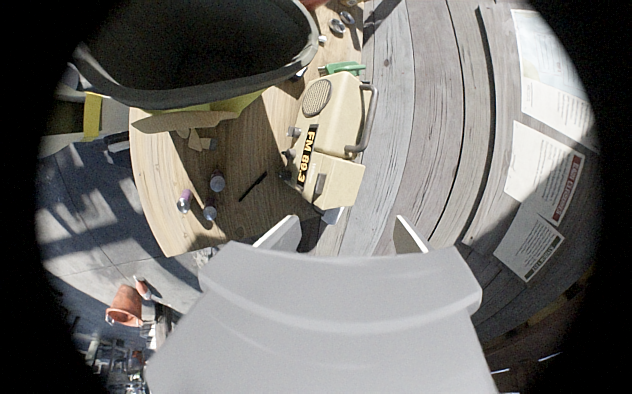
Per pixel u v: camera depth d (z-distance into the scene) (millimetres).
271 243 71
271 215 412
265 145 315
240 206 334
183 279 777
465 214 254
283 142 343
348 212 650
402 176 425
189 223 241
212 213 235
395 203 463
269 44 119
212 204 240
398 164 426
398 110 367
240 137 265
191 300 863
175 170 181
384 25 196
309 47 92
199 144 200
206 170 239
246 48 126
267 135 307
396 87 335
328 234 794
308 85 281
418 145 352
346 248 700
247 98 127
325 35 218
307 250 1024
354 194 325
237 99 114
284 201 423
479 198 207
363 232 600
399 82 317
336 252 768
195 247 267
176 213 208
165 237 189
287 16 56
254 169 323
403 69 278
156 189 151
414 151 369
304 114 297
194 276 881
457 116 209
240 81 72
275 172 365
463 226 261
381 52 298
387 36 229
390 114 395
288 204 438
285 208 436
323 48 250
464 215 257
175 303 667
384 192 492
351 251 675
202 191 248
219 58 121
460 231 270
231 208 318
